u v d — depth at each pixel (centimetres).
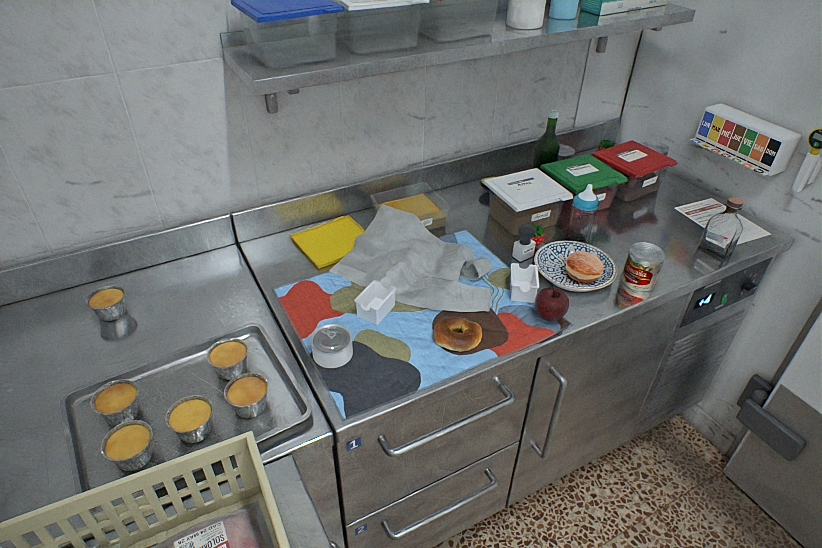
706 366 183.3
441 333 120.0
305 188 155.4
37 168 121.1
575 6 144.6
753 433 177.9
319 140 149.4
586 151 195.9
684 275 141.4
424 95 157.1
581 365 140.1
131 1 112.6
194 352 118.1
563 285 133.2
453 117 166.1
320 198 155.4
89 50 113.8
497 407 121.1
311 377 114.1
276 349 117.1
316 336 117.1
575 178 158.6
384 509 132.8
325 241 150.9
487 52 130.6
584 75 180.9
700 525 180.4
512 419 138.5
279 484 95.4
